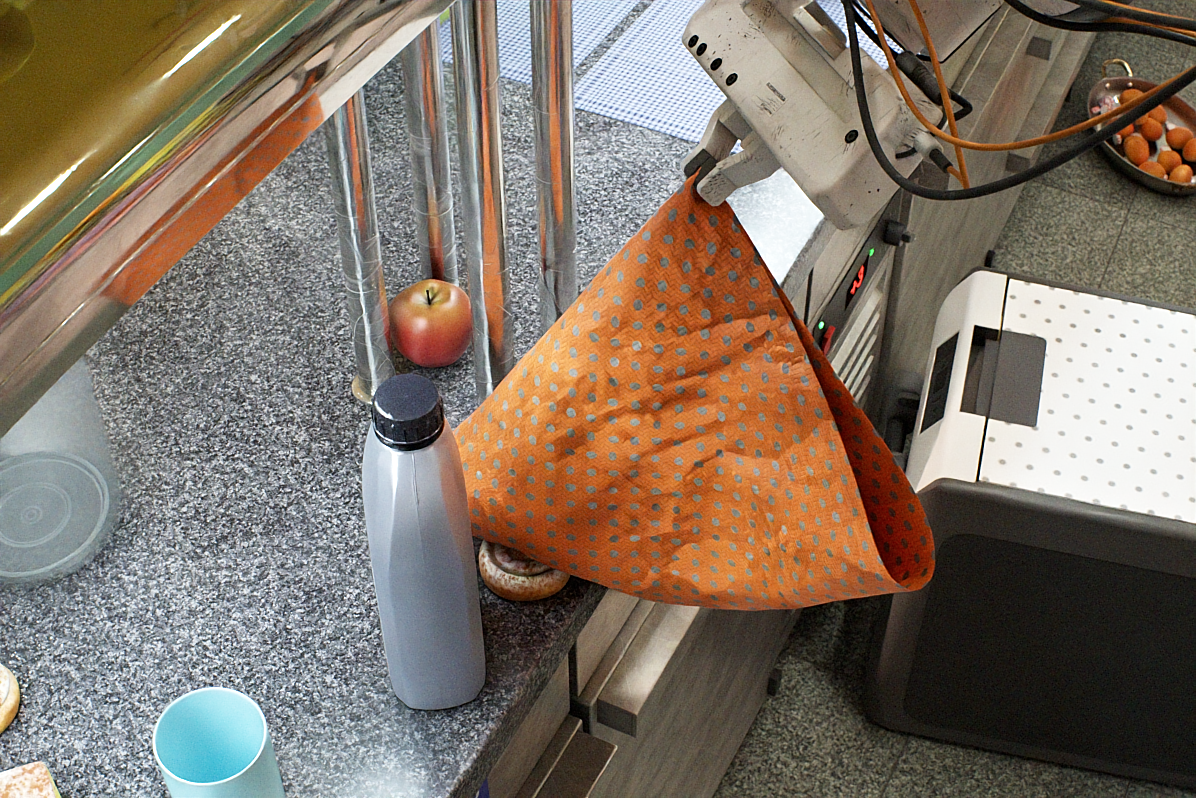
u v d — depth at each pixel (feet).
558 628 3.669
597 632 4.292
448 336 4.126
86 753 3.403
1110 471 5.916
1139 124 10.005
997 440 6.034
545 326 4.201
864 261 5.828
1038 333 6.458
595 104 5.124
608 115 5.080
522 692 3.556
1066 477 5.897
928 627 6.408
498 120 3.424
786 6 2.973
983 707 6.655
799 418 3.112
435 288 4.184
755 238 4.651
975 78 6.473
